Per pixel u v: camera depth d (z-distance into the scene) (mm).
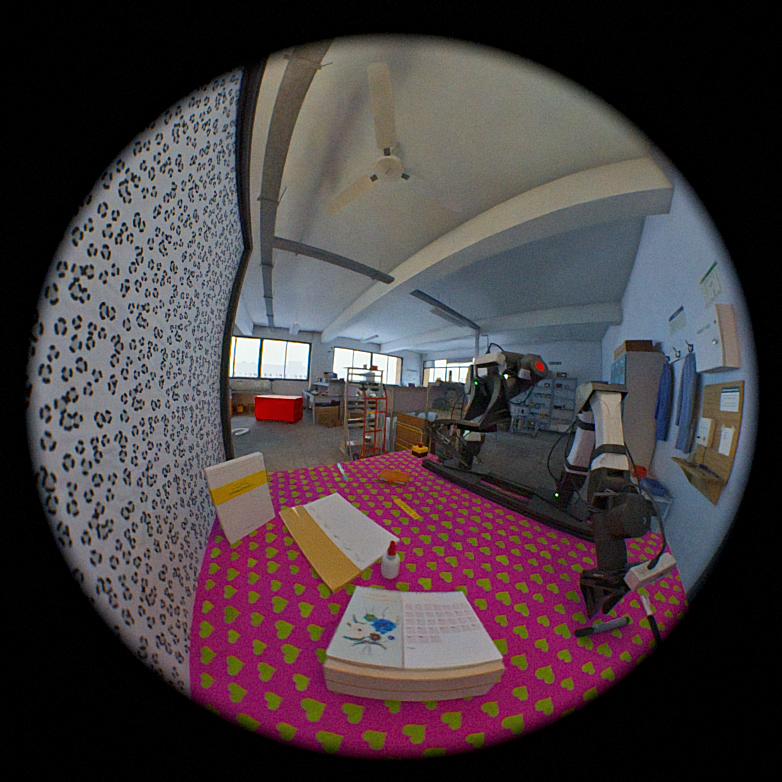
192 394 282
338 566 270
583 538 258
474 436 662
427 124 428
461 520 445
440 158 706
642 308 916
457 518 456
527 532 352
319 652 100
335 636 106
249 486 329
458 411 2936
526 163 531
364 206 1289
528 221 891
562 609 118
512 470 2217
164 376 175
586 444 315
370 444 3245
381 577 262
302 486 570
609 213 419
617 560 91
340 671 59
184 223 112
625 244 686
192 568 135
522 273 2019
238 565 207
